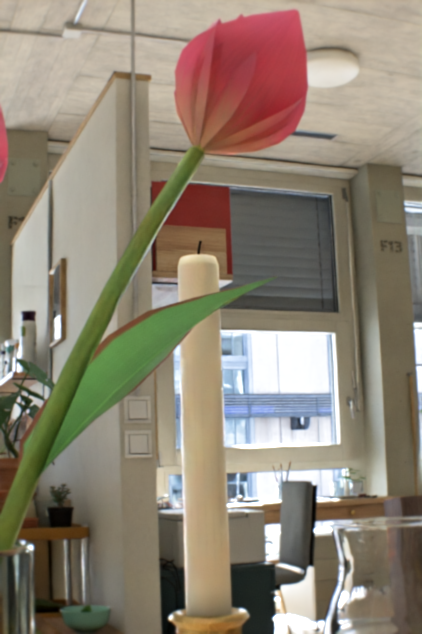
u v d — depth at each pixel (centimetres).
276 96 25.0
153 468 289.5
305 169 630.6
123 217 300.3
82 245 346.9
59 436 23.1
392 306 617.8
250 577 331.0
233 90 24.4
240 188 628.6
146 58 458.5
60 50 444.3
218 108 24.6
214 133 24.9
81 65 463.1
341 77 465.3
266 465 595.8
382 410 603.0
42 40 432.1
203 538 41.4
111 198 306.1
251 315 610.0
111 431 297.3
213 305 25.5
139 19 416.0
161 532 344.8
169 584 320.1
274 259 641.5
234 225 634.6
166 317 25.2
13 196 539.8
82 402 23.6
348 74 461.5
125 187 302.3
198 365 42.7
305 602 513.9
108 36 432.0
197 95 24.7
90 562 323.3
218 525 41.6
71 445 356.9
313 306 647.0
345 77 465.3
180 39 438.4
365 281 629.7
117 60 459.4
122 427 288.3
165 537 339.9
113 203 303.2
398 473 598.1
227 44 24.7
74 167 367.2
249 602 329.2
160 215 24.4
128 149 304.9
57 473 383.6
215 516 41.6
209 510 41.6
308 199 660.4
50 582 397.9
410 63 469.4
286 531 449.5
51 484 396.4
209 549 41.3
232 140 25.0
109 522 297.7
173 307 25.4
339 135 575.7
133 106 306.2
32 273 457.8
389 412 603.3
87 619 266.6
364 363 627.9
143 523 285.3
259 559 335.2
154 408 293.1
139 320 25.1
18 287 502.7
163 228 305.6
